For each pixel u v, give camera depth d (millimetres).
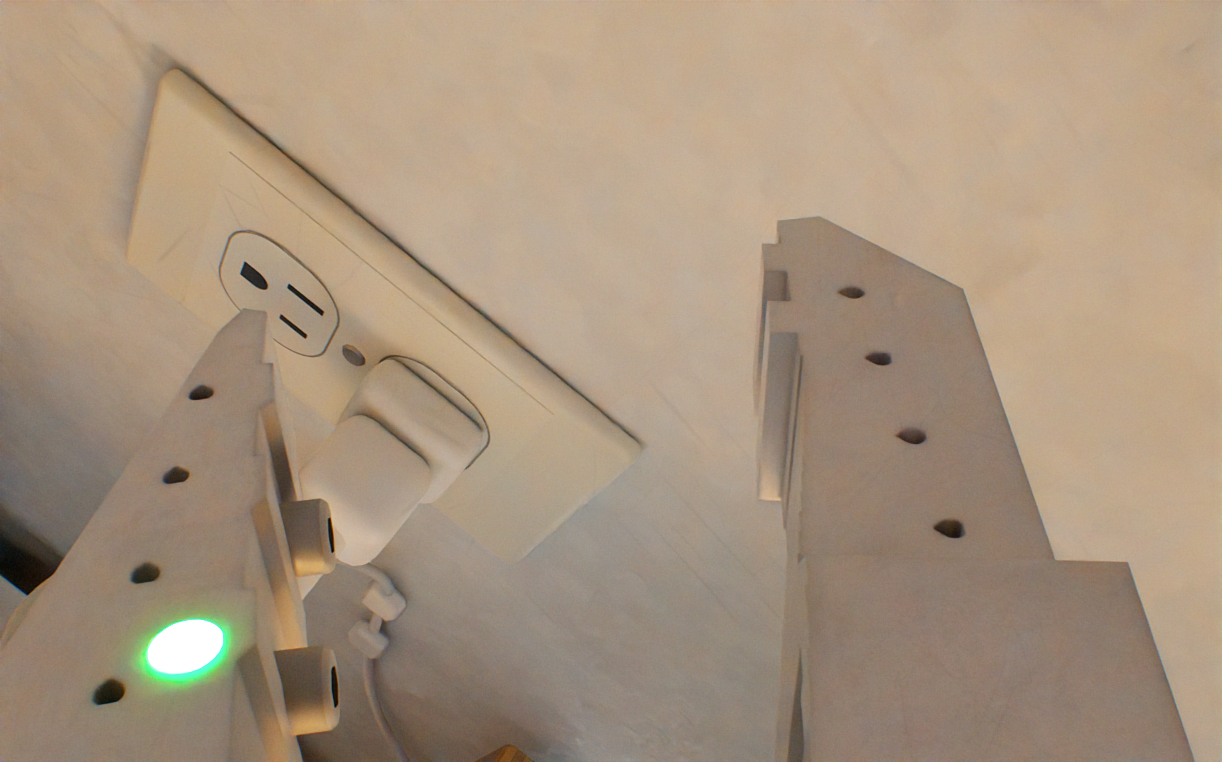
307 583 251
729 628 291
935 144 176
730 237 207
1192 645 219
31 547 516
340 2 214
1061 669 65
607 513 283
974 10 159
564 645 338
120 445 395
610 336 239
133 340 340
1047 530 217
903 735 62
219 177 257
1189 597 211
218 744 75
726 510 259
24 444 437
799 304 109
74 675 79
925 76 169
